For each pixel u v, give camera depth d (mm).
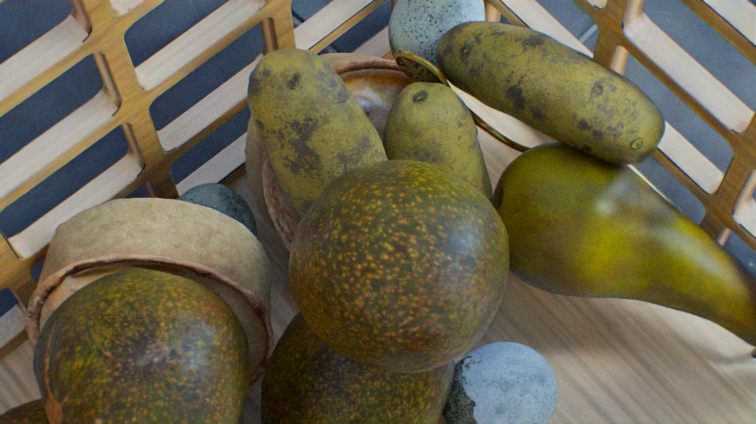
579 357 607
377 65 571
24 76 477
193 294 484
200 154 667
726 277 562
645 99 542
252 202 641
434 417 546
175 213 545
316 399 531
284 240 576
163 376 464
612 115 534
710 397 599
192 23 697
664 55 534
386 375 527
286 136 531
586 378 603
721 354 606
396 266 450
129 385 463
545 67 542
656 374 603
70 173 665
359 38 691
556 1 697
